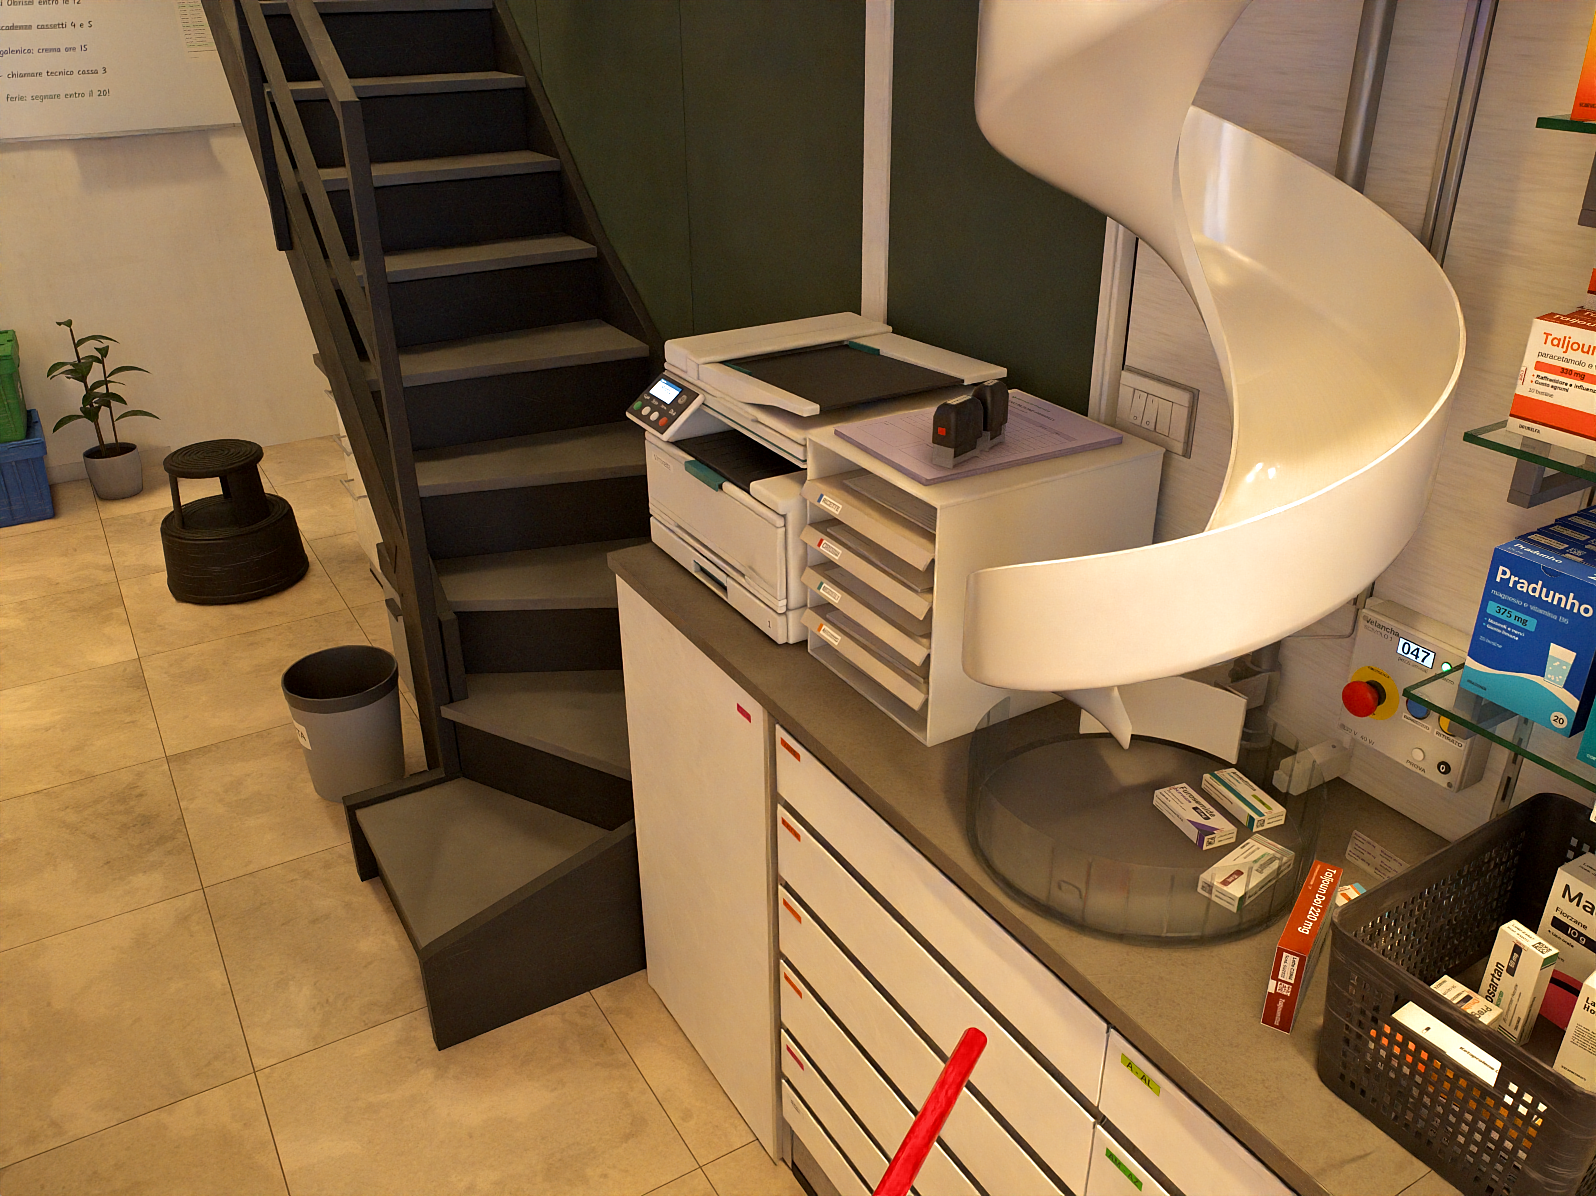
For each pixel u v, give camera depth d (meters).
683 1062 2.320
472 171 3.229
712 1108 2.226
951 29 1.826
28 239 4.573
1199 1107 1.125
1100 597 1.066
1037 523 1.510
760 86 2.461
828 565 1.716
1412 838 1.395
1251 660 1.526
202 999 2.463
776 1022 1.979
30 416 4.707
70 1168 2.114
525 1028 2.395
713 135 2.667
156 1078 2.287
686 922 2.205
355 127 2.192
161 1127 2.190
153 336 4.908
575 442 3.057
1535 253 1.162
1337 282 1.257
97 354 4.831
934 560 1.570
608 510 2.975
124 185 4.665
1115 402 1.688
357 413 2.850
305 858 2.852
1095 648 1.087
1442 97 1.202
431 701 2.715
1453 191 1.205
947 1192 1.587
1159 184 1.111
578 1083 2.277
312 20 2.279
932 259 1.993
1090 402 1.697
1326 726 1.503
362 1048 2.351
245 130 3.249
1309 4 1.298
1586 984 1.011
